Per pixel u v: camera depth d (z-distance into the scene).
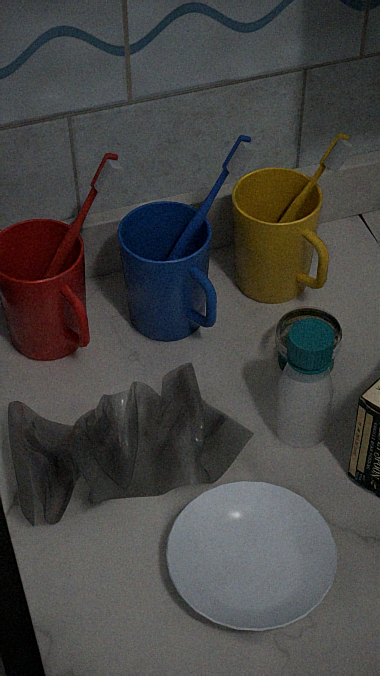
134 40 0.771
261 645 0.668
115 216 0.870
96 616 0.683
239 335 0.857
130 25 0.761
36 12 0.730
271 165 0.904
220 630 0.675
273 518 0.727
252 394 0.813
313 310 0.827
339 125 0.897
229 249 0.930
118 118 0.816
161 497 0.747
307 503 0.718
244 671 0.656
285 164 0.909
